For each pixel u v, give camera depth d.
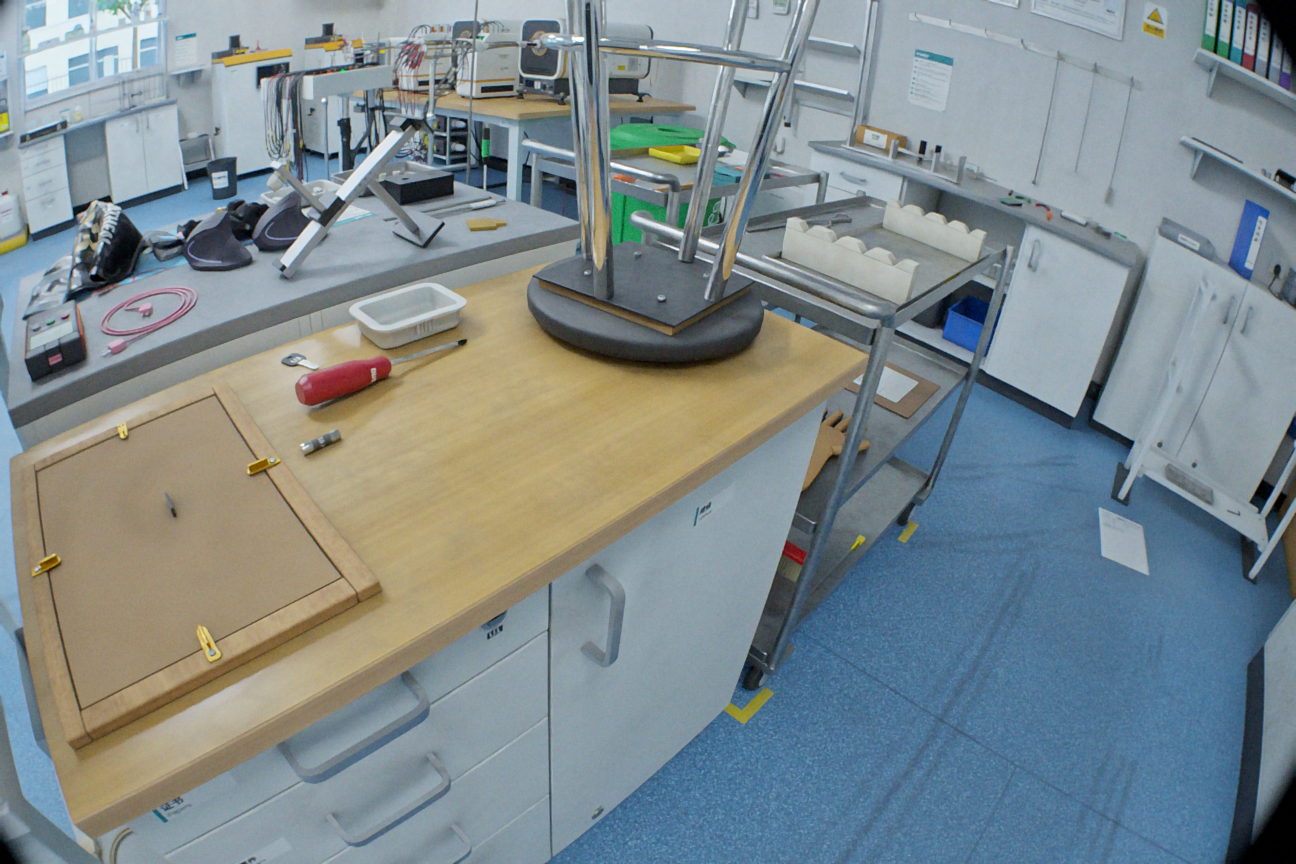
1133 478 1.941
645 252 0.848
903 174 2.475
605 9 0.513
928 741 1.223
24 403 0.486
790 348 0.772
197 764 0.283
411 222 0.877
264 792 0.379
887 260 0.975
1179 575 1.665
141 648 0.323
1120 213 2.302
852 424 0.923
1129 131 2.118
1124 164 2.199
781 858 1.006
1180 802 0.974
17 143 3.402
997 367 2.515
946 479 2.047
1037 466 2.158
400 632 0.389
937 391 1.500
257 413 0.568
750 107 3.473
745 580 0.907
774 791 1.131
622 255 0.831
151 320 0.651
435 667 0.472
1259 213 1.598
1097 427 2.432
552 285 0.747
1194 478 1.890
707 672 0.987
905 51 2.732
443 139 5.084
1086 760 1.134
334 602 0.387
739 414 0.639
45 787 0.806
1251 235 1.664
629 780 0.980
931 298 1.014
